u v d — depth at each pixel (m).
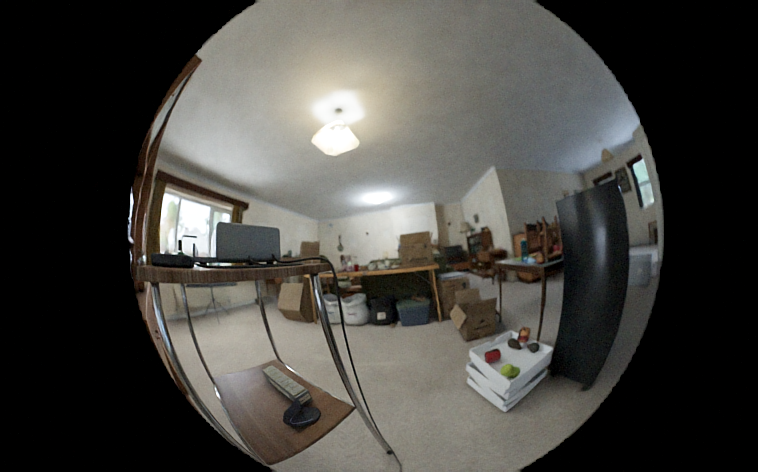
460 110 1.581
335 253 6.117
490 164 3.002
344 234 6.168
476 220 4.596
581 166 2.364
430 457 0.188
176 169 0.743
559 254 0.843
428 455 0.203
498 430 0.236
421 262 2.104
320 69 0.866
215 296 1.596
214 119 0.724
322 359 1.110
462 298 1.675
